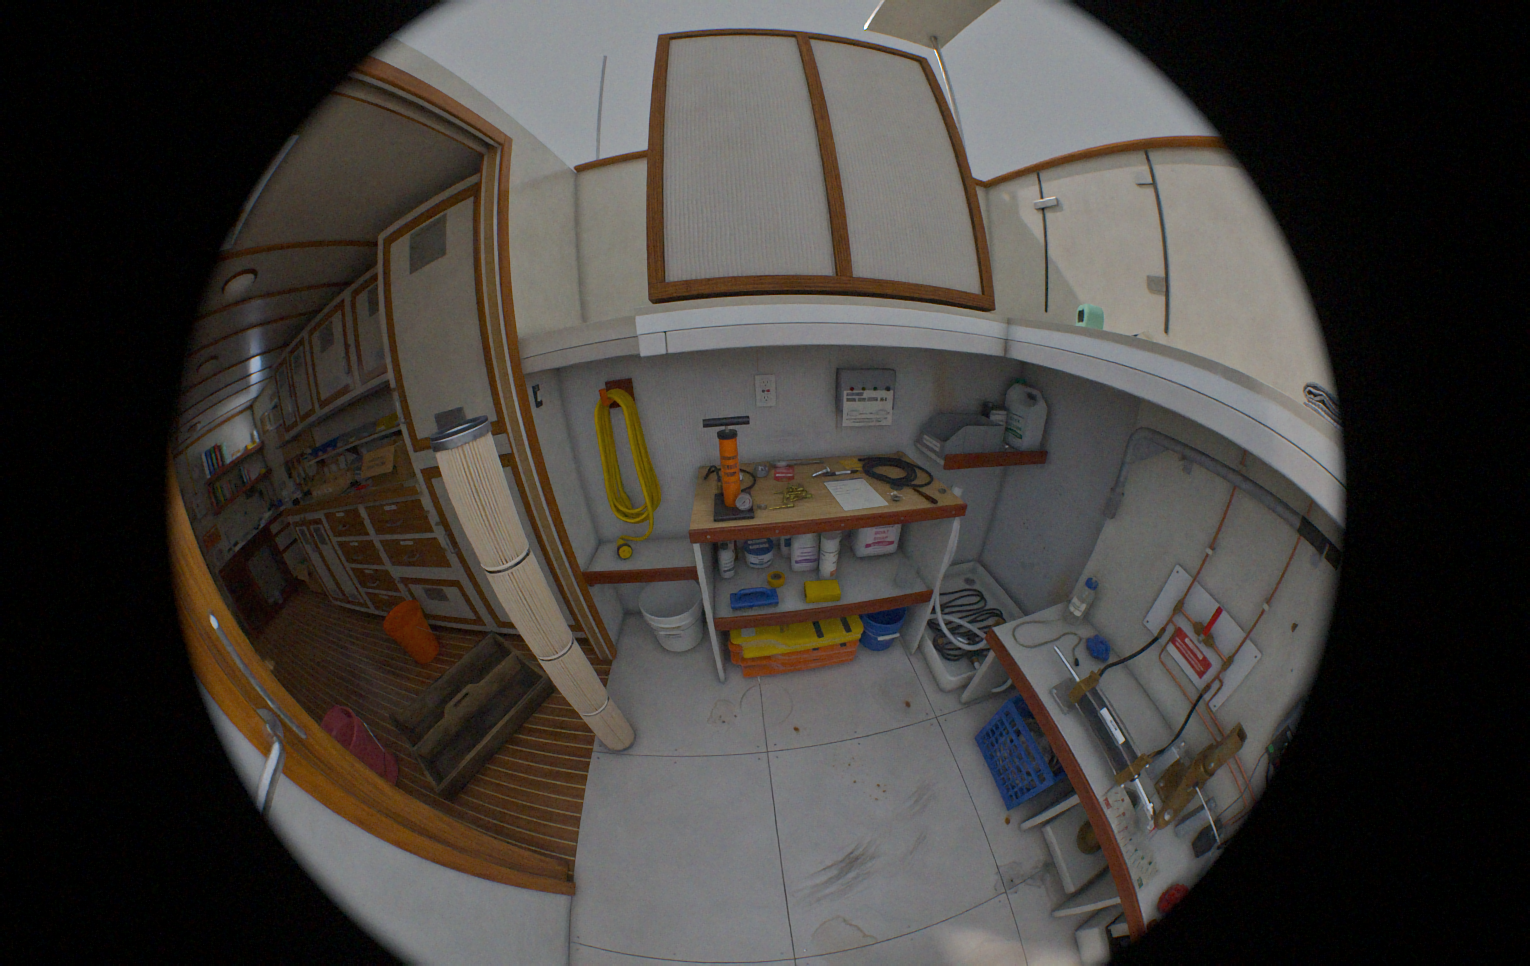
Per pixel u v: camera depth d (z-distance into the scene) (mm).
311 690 641
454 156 431
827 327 679
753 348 1121
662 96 448
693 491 1348
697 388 1168
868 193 584
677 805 804
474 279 709
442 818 273
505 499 571
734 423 882
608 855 611
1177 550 453
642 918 429
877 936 354
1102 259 637
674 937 382
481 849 311
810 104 490
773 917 459
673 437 1242
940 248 630
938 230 615
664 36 344
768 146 535
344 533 1025
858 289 648
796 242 620
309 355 732
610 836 674
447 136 295
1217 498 320
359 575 1156
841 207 586
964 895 401
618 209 1076
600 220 1088
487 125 356
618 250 1166
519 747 908
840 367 1172
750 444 1279
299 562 1264
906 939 320
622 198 1054
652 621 1307
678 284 622
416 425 883
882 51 391
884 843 641
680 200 570
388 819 150
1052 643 750
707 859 639
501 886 272
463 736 860
